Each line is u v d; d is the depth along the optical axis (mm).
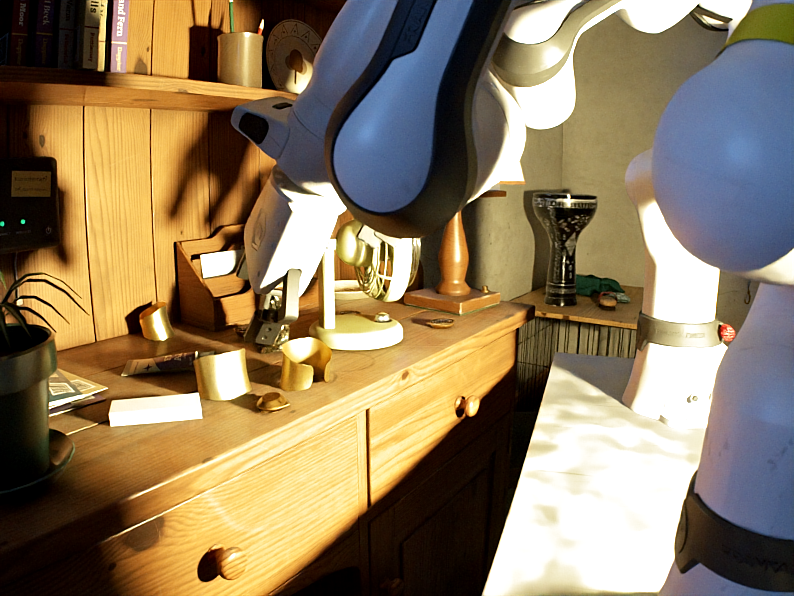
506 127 397
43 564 362
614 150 2661
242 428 577
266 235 512
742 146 201
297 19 1151
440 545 1015
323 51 418
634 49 2510
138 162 894
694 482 338
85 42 604
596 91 2653
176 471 479
